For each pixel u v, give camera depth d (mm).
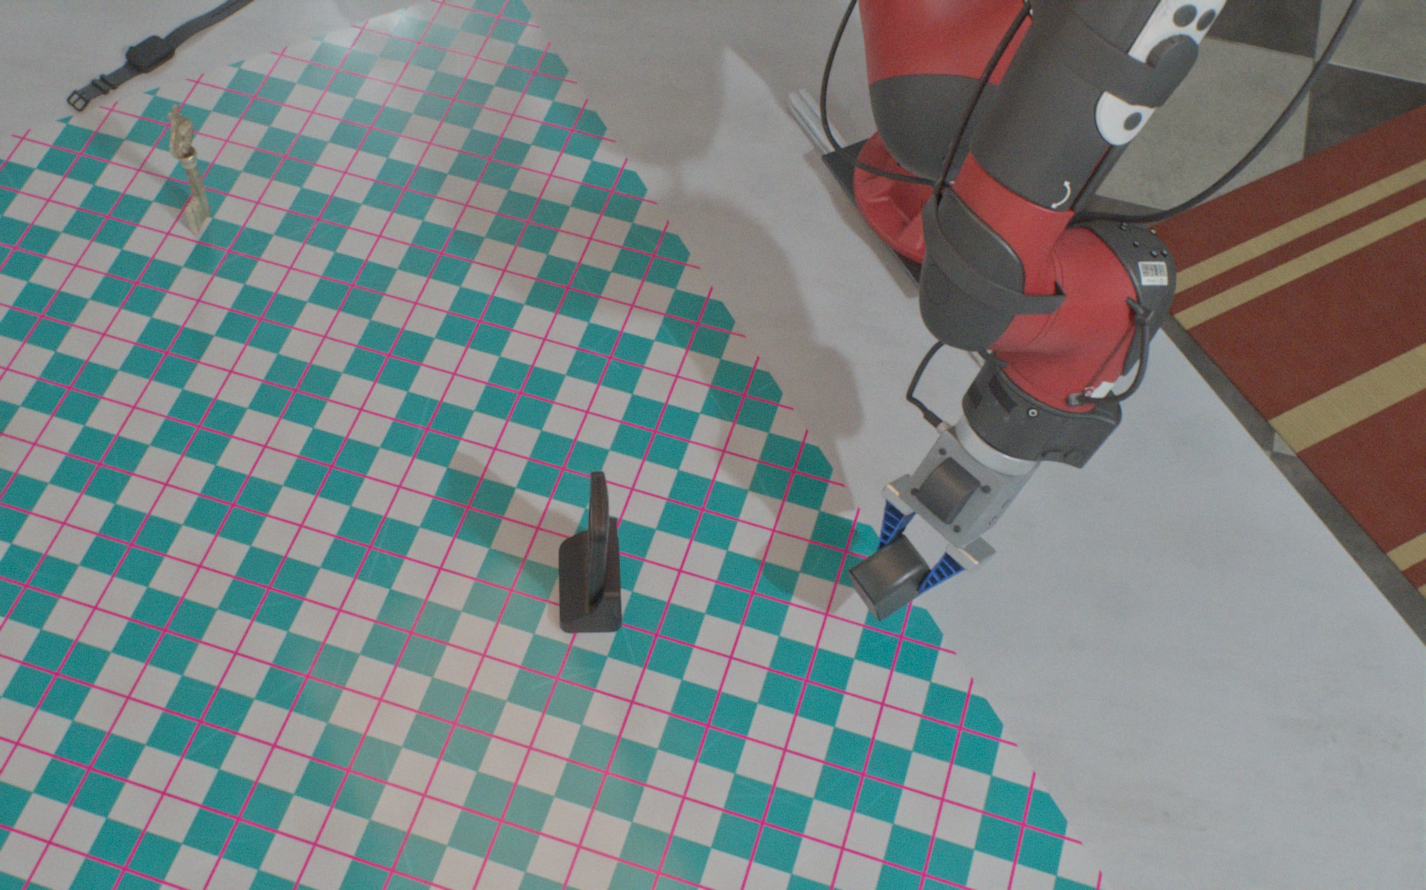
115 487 1450
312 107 1695
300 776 1310
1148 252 1106
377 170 1651
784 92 1720
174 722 1333
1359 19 2975
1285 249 2681
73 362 1520
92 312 1551
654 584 1407
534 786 1309
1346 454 2471
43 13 1764
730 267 1595
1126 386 1527
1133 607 1405
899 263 1572
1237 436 1500
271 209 1622
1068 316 1072
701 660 1370
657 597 1400
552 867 1274
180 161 1539
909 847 1287
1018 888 1271
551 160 1661
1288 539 1443
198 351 1529
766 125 1694
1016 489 1246
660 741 1331
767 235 1617
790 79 1730
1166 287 1109
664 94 1715
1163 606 1406
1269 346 2576
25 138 1666
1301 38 2947
